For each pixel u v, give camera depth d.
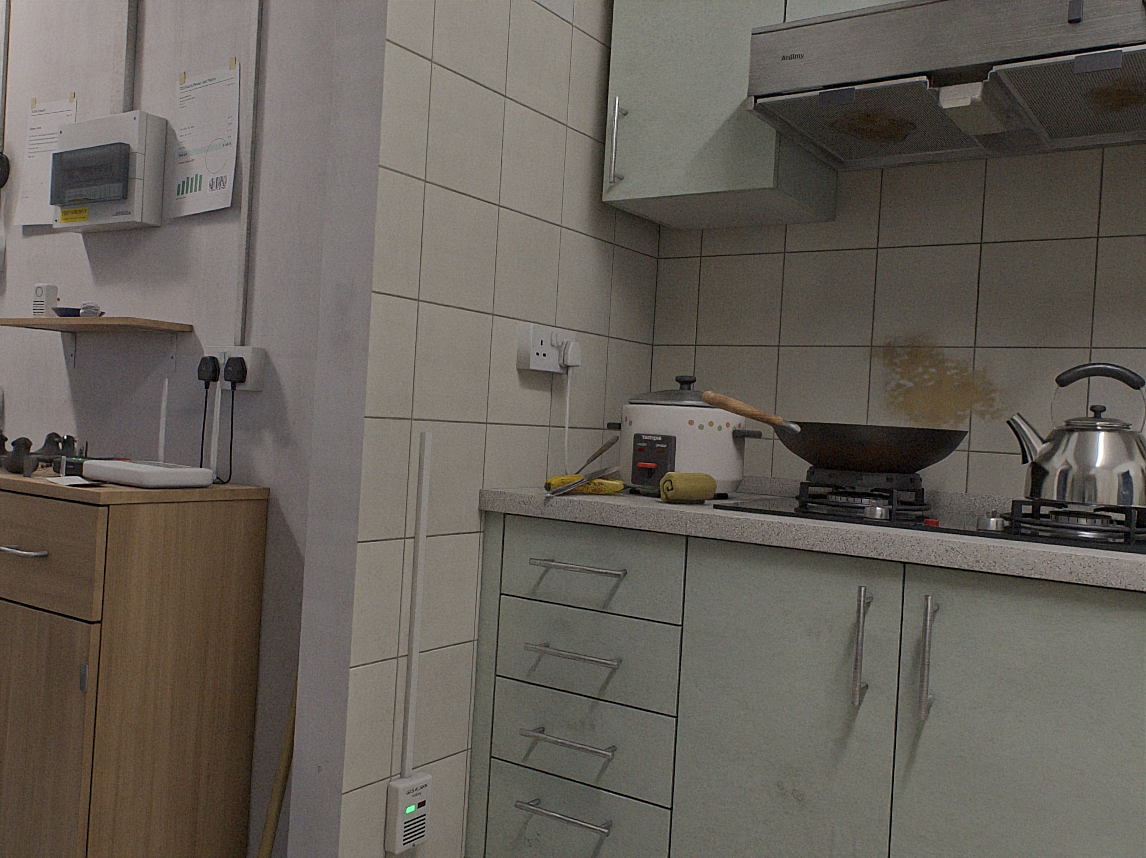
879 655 1.506
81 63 2.460
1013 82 1.614
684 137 2.007
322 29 2.003
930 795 1.461
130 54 2.329
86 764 1.758
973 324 2.008
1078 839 1.356
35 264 2.547
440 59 1.764
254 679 2.034
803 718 1.567
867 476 1.763
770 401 2.236
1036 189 1.953
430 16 1.739
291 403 2.020
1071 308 1.913
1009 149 1.951
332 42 1.986
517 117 1.945
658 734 1.704
